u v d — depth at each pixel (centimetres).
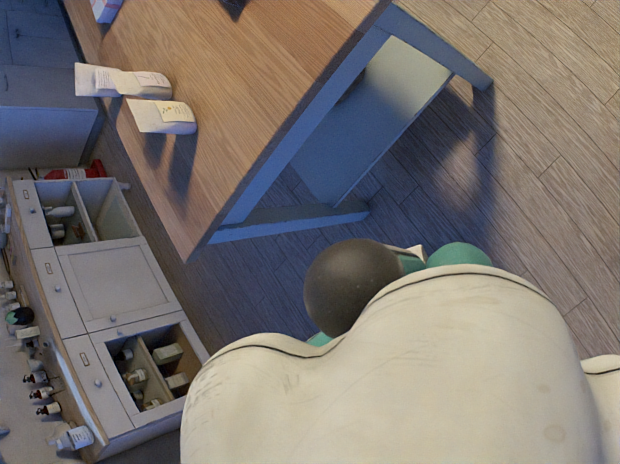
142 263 217.7
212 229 93.5
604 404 5.7
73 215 224.5
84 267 192.2
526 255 127.2
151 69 102.0
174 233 99.7
